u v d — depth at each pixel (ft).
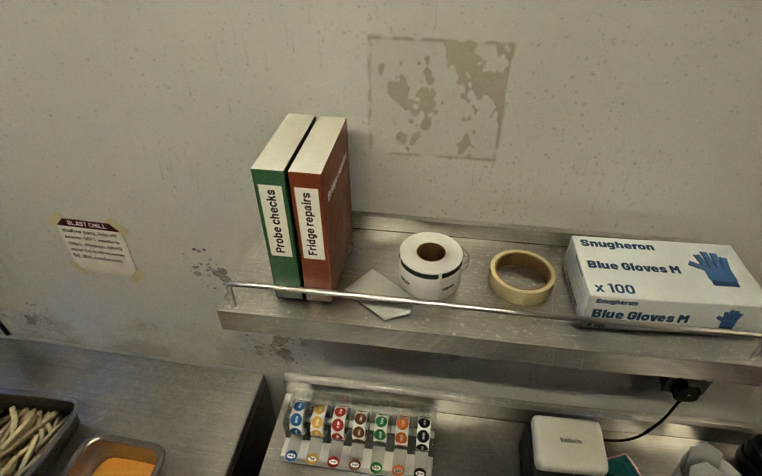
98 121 2.488
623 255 2.187
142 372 3.690
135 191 2.758
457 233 2.575
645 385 3.239
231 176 2.599
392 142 2.337
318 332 2.173
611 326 2.080
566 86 2.058
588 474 2.886
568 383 3.328
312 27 2.046
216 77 2.248
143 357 3.860
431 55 2.053
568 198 2.403
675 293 1.994
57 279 3.385
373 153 2.390
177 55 2.203
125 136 2.526
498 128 2.220
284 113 2.319
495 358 2.119
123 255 3.103
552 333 2.078
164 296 3.324
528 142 2.244
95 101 2.413
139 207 2.832
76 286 3.402
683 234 2.442
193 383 3.623
